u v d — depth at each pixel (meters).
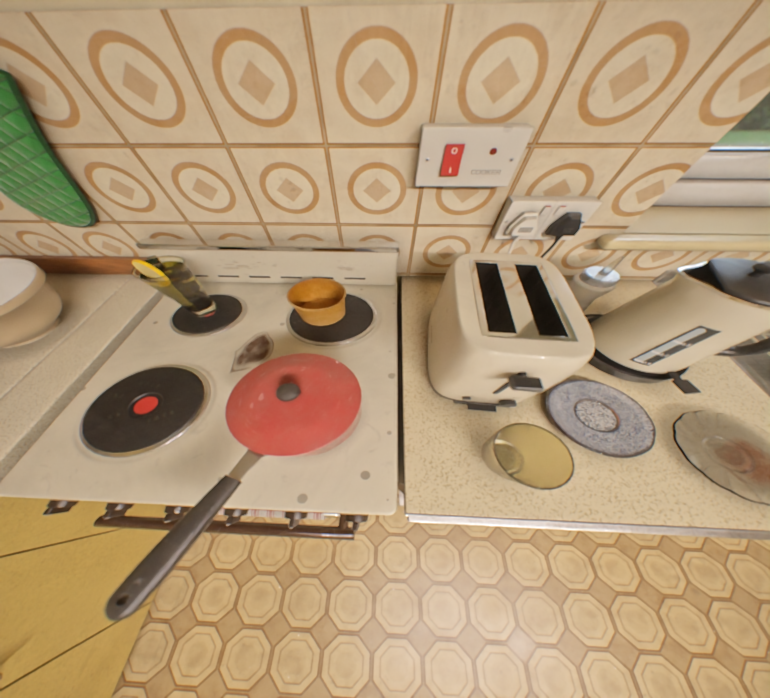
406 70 0.317
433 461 0.373
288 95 0.343
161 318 0.571
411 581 0.891
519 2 0.269
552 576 0.896
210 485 0.358
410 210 0.488
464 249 0.568
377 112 0.356
